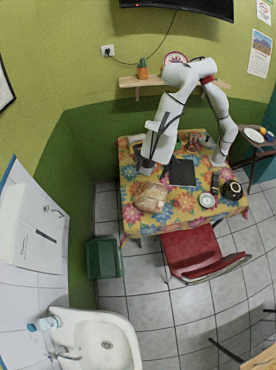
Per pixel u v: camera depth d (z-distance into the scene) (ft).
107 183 6.157
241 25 1.597
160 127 1.225
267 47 1.864
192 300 3.271
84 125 3.934
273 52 1.921
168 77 1.117
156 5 1.317
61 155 3.240
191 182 2.921
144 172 3.111
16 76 1.419
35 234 1.359
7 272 1.013
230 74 2.925
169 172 3.157
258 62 2.400
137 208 2.706
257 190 5.320
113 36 2.154
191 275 1.821
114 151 4.891
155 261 4.197
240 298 2.929
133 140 3.340
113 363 1.007
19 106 1.657
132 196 2.867
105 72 2.846
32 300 1.183
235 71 2.824
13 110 1.526
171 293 3.510
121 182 3.086
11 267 1.113
